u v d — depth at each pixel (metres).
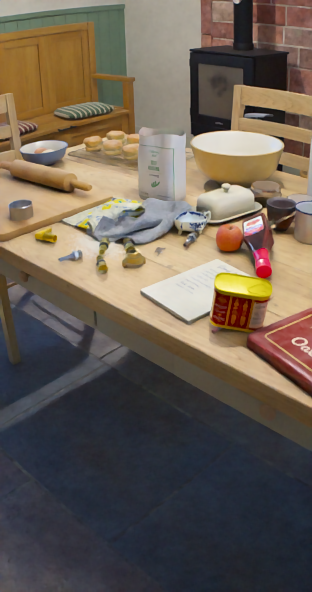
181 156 1.499
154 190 1.543
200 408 1.975
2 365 2.222
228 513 1.575
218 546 1.475
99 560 1.448
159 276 1.200
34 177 1.649
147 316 1.068
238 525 1.534
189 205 1.457
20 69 3.817
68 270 1.237
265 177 1.594
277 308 1.077
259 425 1.887
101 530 1.537
